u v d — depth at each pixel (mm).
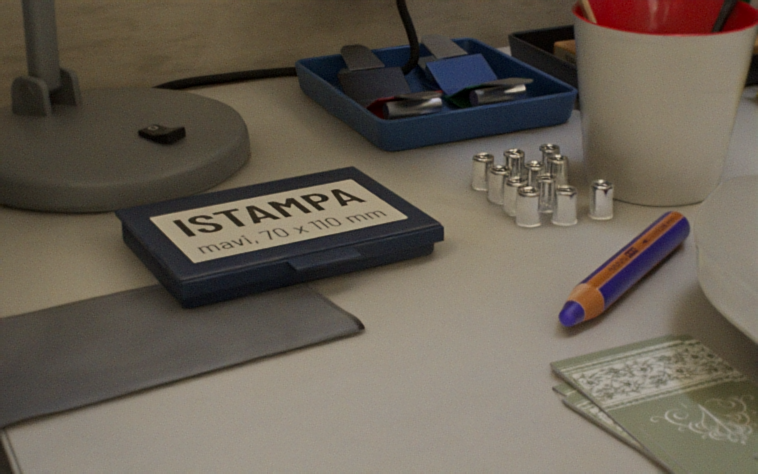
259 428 449
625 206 629
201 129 673
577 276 558
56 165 628
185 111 697
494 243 590
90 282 555
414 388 473
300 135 725
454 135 707
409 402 464
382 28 857
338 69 802
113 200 618
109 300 533
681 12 662
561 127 735
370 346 502
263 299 535
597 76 613
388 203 591
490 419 454
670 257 576
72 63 776
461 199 638
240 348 493
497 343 504
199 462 430
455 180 661
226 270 525
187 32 800
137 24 784
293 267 530
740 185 546
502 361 491
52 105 707
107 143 648
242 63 823
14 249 586
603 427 446
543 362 490
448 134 705
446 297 540
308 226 565
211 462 430
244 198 597
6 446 440
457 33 883
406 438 443
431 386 474
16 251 584
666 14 665
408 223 569
